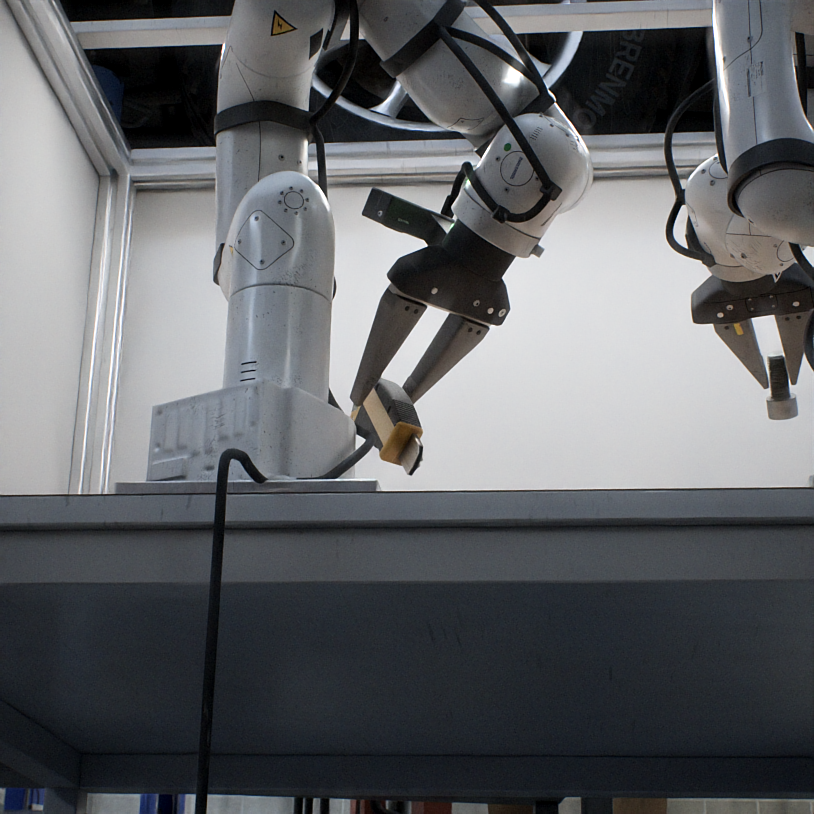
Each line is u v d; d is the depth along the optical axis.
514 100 1.479
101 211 2.274
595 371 2.167
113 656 1.553
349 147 2.272
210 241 2.287
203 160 2.297
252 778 1.975
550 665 1.546
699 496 1.157
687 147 2.234
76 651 1.539
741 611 1.362
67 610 1.408
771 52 1.301
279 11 1.407
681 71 2.930
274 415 1.233
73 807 1.983
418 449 1.374
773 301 1.658
